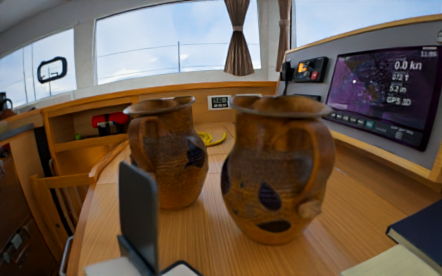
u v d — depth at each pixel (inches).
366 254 8.82
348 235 10.35
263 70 51.30
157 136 11.10
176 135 11.50
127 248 5.53
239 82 43.88
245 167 8.37
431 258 6.91
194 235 10.86
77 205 46.73
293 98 10.10
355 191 15.01
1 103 33.59
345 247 9.50
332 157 6.48
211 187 16.36
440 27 10.20
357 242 9.73
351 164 20.51
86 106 37.26
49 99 44.13
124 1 40.95
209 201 14.33
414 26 12.80
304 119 7.07
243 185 8.26
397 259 7.71
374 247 9.18
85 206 13.00
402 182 15.96
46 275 28.84
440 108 11.27
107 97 37.76
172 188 11.59
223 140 29.54
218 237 10.74
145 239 4.93
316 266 8.54
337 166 20.07
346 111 21.47
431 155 11.95
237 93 45.23
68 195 33.57
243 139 8.58
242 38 46.10
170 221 12.01
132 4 41.53
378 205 12.88
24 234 25.56
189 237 10.68
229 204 9.12
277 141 7.89
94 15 40.86
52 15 35.90
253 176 8.10
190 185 12.22
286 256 9.30
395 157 15.09
